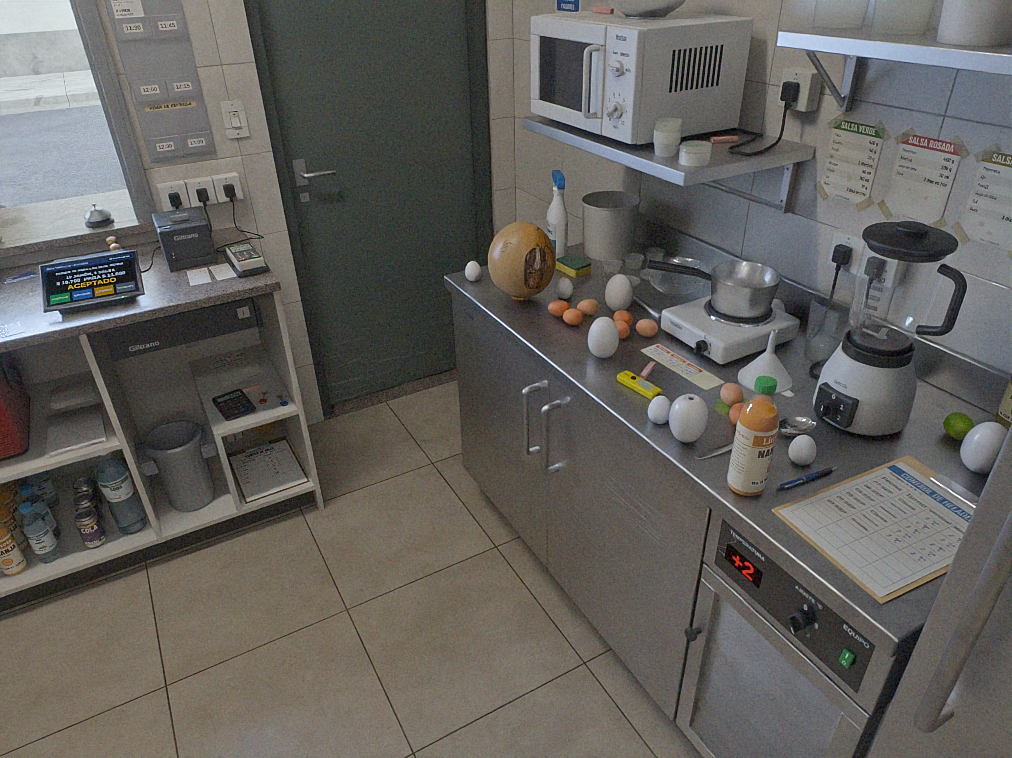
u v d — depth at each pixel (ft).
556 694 6.252
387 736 5.959
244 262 6.825
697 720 5.263
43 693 6.385
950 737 2.845
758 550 4.051
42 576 7.065
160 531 7.445
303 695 6.304
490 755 5.798
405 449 9.331
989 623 2.555
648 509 4.940
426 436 9.565
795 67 5.379
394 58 8.464
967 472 4.252
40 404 7.446
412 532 8.015
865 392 4.407
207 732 6.029
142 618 7.074
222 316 6.694
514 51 8.820
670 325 5.699
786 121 5.622
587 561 6.025
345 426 9.811
